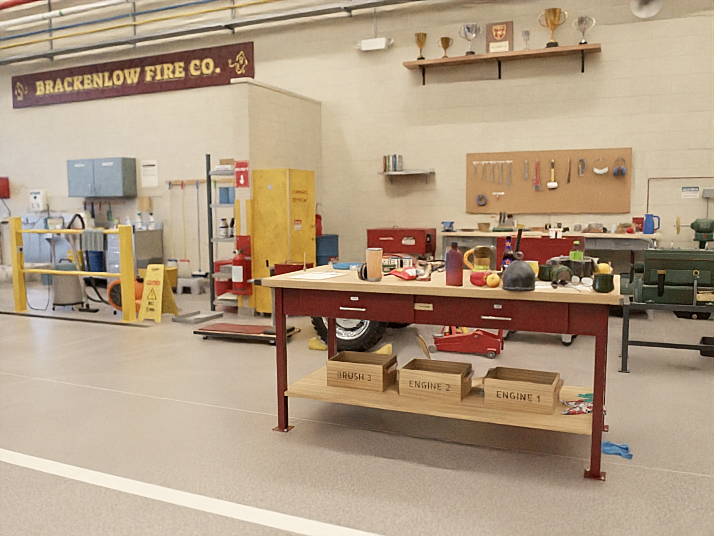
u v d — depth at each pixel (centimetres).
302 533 236.1
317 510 254.0
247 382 439.3
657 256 452.2
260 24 857.8
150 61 935.8
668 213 679.7
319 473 289.4
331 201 842.1
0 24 1040.2
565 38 703.4
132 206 982.0
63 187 1038.5
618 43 681.9
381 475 286.7
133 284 673.6
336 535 234.4
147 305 672.6
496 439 328.7
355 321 518.0
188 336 594.6
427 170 759.7
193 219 936.8
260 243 689.3
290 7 837.0
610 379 436.3
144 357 513.3
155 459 306.1
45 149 1046.8
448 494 266.9
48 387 428.6
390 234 756.5
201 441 329.6
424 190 788.9
